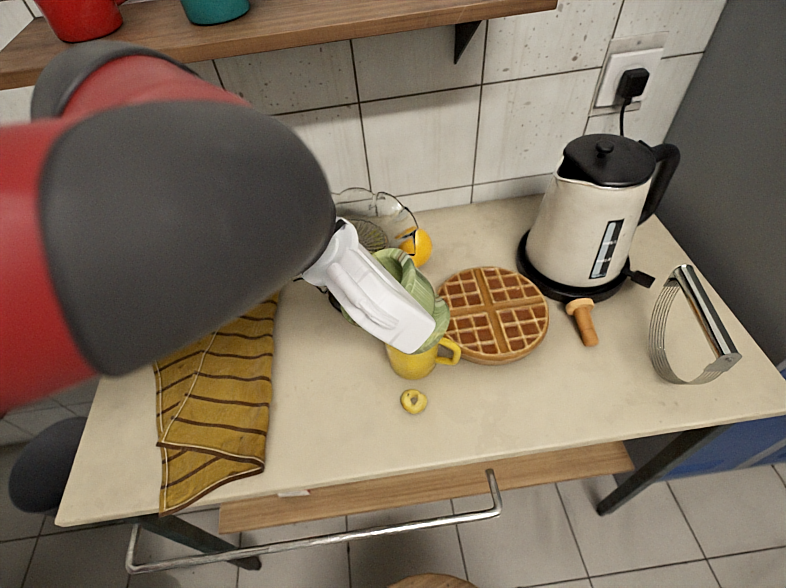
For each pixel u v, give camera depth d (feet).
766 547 3.635
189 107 0.453
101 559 4.014
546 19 2.108
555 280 2.307
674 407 1.943
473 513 1.910
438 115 2.423
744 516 3.786
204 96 0.520
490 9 1.529
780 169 1.997
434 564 3.764
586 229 2.026
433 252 2.661
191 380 2.234
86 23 1.555
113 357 0.411
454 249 2.662
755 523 3.747
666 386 2.007
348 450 1.950
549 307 2.336
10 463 4.673
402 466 1.886
